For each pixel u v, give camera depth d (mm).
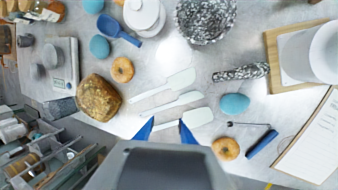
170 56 292
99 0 263
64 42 317
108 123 404
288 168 286
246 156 301
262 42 235
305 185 290
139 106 353
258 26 229
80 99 293
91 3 256
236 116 291
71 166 1406
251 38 239
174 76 296
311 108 241
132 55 315
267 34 219
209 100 297
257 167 313
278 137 278
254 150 289
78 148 1974
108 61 339
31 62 440
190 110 297
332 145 240
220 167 77
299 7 198
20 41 351
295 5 199
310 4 189
